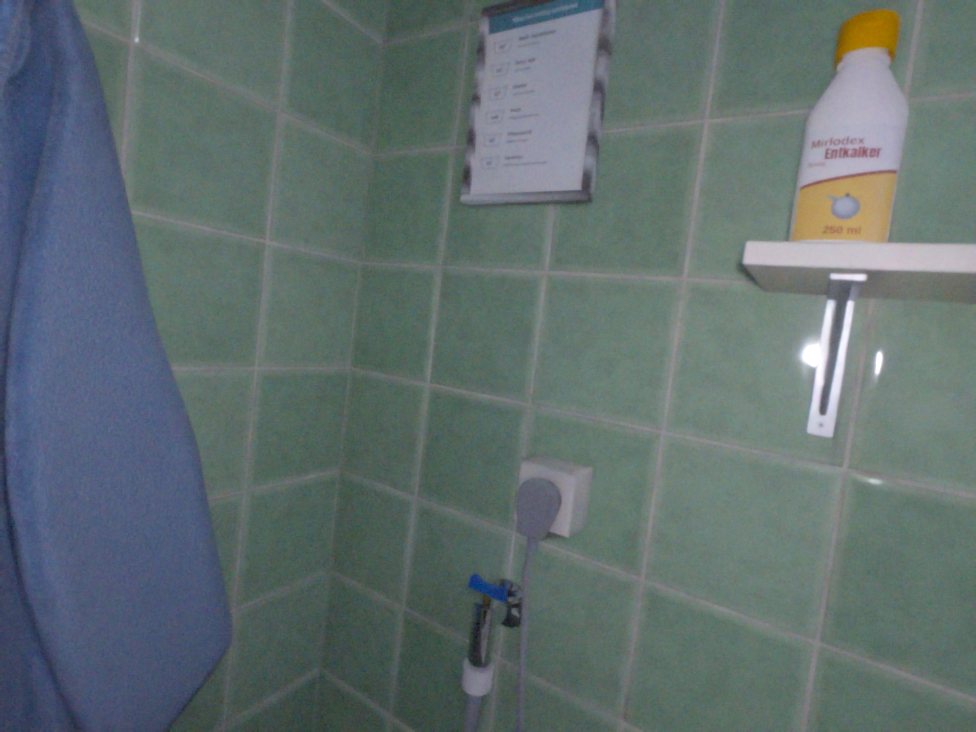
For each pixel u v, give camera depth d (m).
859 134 0.357
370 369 0.731
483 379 0.629
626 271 0.537
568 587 0.567
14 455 0.328
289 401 0.671
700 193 0.499
